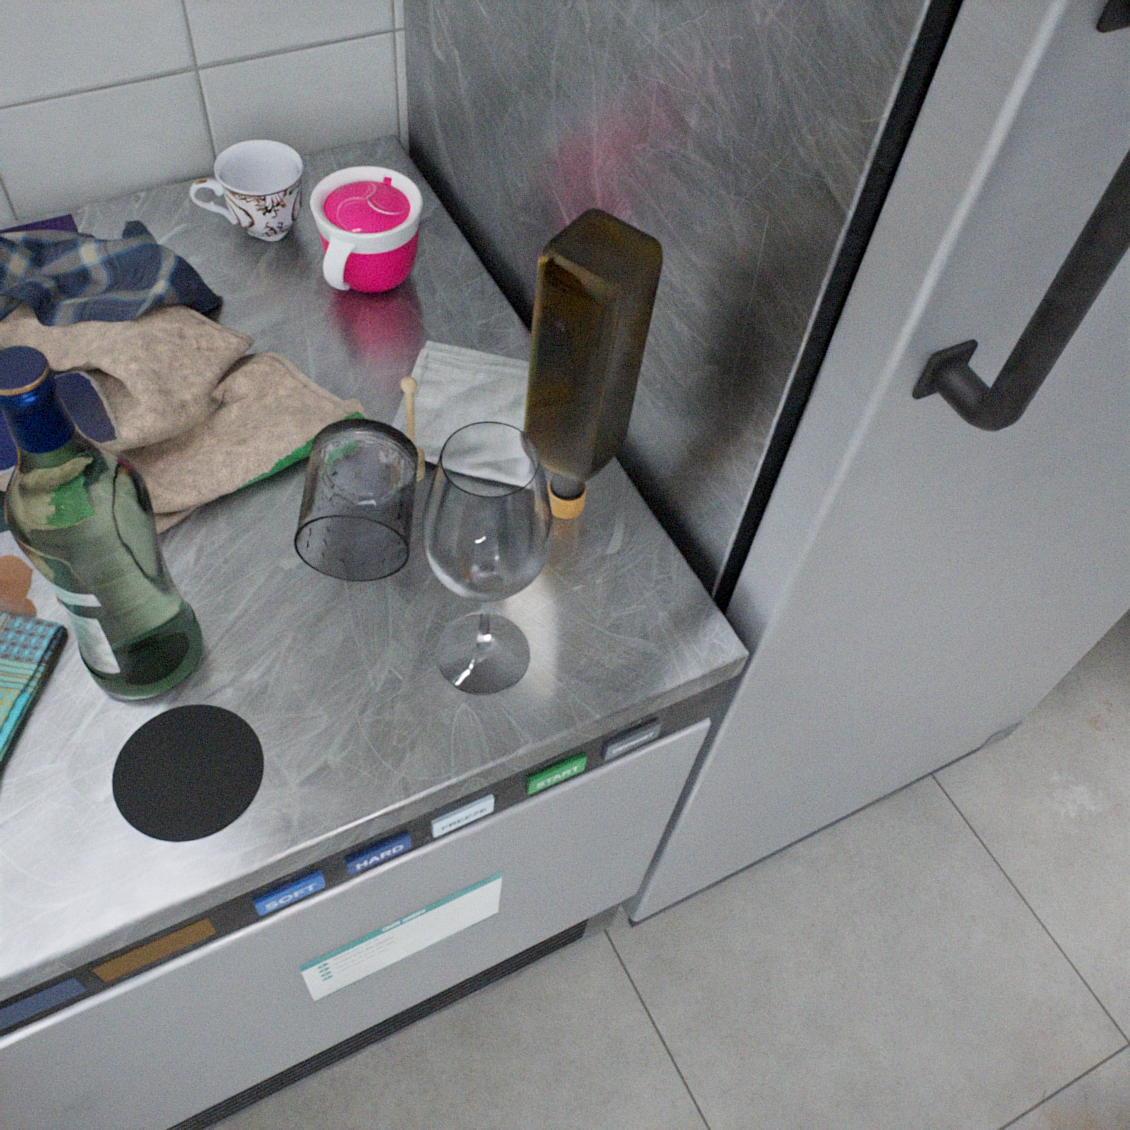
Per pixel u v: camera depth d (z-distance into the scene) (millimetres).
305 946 887
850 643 940
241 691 779
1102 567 1142
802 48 566
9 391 540
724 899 1631
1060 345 537
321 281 1026
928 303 558
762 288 673
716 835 1271
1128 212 472
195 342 914
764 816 1312
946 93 494
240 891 724
